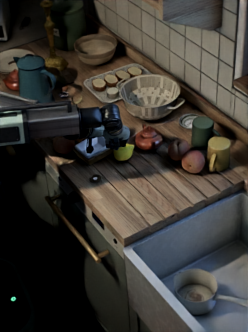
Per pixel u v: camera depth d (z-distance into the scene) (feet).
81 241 7.817
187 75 8.734
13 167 10.110
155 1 7.334
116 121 6.874
